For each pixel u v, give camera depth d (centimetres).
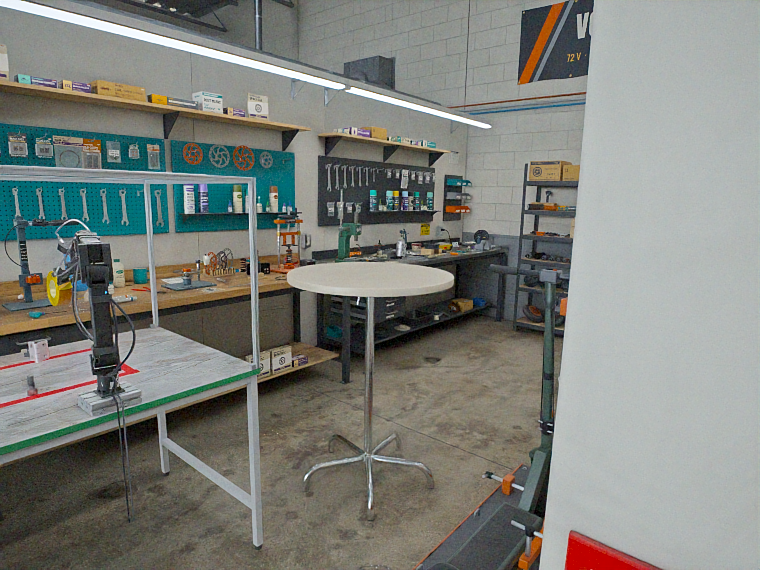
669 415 18.9
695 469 18.5
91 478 242.9
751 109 16.0
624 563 20.4
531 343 495.8
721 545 18.3
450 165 572.9
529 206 513.1
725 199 16.8
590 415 21.0
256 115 335.8
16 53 242.5
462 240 617.2
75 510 217.6
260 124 345.4
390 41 648.7
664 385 18.9
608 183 19.3
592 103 19.3
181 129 316.4
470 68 578.5
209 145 330.9
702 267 17.6
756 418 17.0
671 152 17.7
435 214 562.5
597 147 19.4
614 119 18.8
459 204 597.6
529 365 429.3
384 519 218.7
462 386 377.9
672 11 17.1
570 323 21.0
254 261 175.1
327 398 349.7
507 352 464.8
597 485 21.2
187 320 339.0
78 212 274.0
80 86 250.1
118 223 291.9
